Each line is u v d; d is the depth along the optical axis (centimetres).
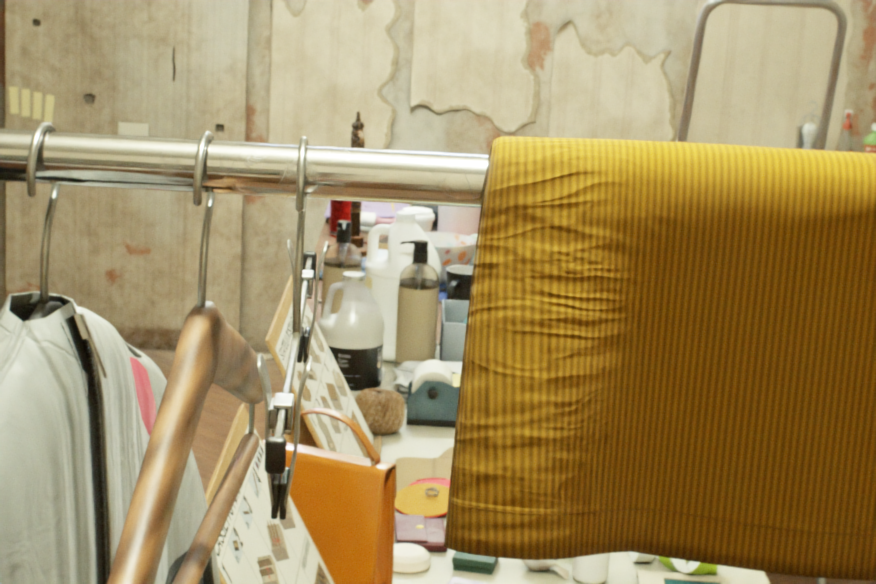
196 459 508.7
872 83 612.1
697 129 615.6
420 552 238.4
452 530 78.7
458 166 77.6
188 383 75.0
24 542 71.7
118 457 85.2
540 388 77.4
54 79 605.4
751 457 79.6
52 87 606.0
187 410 73.7
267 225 623.1
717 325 78.2
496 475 77.8
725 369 78.7
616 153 77.0
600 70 610.4
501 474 77.8
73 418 77.5
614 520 80.0
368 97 612.4
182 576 79.6
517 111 613.7
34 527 72.8
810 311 77.9
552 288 77.1
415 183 77.4
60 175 77.5
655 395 79.0
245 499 192.3
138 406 93.0
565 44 608.2
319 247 455.0
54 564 75.2
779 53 609.6
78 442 78.1
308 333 92.1
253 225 623.0
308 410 227.0
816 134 599.5
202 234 79.5
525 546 78.2
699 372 78.8
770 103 613.6
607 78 611.1
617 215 76.8
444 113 614.0
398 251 339.8
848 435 79.2
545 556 78.6
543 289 77.1
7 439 71.4
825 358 78.4
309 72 610.3
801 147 606.3
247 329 631.9
